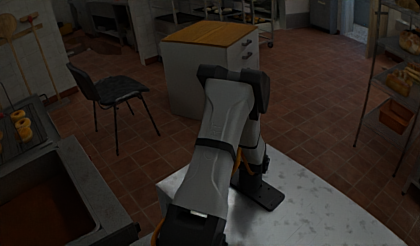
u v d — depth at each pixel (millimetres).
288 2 4062
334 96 2673
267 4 5512
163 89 3213
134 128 2742
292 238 632
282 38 4124
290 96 2756
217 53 2027
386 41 1365
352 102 2558
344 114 2425
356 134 2004
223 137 355
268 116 2551
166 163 2319
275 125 2441
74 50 5159
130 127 2766
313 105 2591
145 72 3654
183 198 363
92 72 4019
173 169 2258
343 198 674
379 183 1775
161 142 2518
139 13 3277
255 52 2422
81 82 2069
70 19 6351
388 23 3088
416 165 1416
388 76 1467
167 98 3047
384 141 2071
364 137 2151
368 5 4320
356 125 2282
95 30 5397
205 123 367
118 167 2387
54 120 3179
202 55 2124
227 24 2389
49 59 3138
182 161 2304
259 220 685
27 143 1204
